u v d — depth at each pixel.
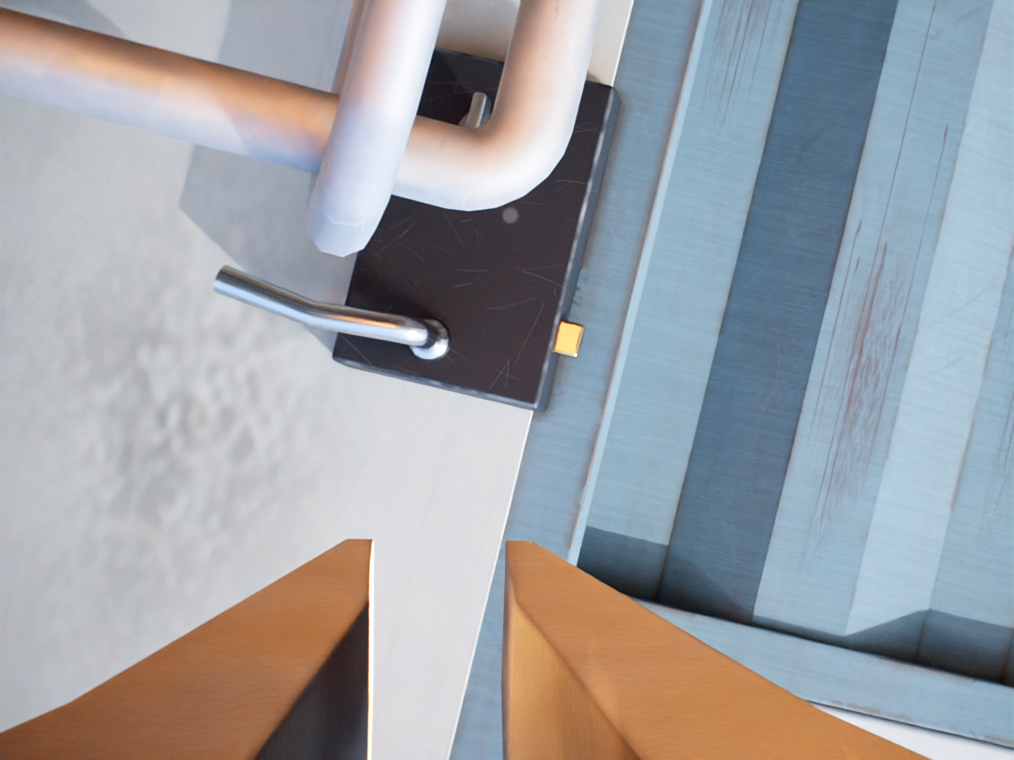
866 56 2.116
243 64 1.705
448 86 1.652
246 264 1.695
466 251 1.643
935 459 2.135
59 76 0.834
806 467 2.094
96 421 1.694
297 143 0.846
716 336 2.121
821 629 2.093
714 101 2.125
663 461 2.112
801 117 2.125
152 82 0.837
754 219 2.125
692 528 2.108
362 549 0.159
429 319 1.636
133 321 1.698
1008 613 2.156
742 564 2.092
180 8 1.712
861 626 2.106
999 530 2.156
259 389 1.688
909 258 2.111
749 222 2.126
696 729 0.123
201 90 0.840
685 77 1.686
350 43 0.918
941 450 2.138
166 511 1.686
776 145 2.128
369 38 0.787
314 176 0.894
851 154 2.109
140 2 1.714
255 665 0.132
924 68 2.117
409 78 0.790
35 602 1.688
